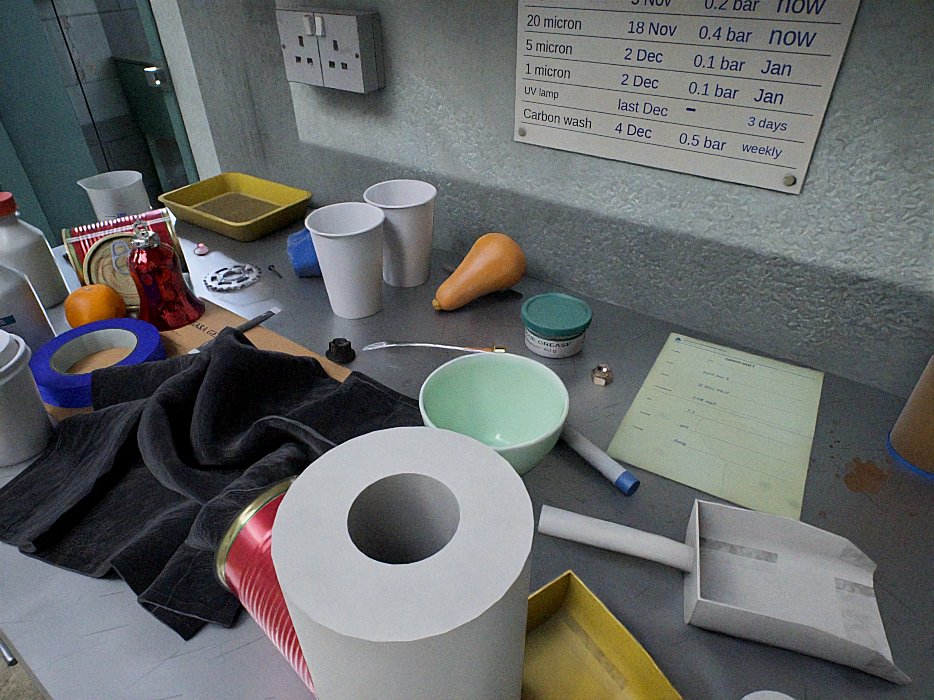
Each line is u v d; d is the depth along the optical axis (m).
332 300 0.683
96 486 0.462
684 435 0.520
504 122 0.687
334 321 0.685
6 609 0.402
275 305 0.716
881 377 0.573
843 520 0.445
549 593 0.367
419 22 0.691
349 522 0.150
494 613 0.131
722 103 0.538
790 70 0.496
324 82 0.773
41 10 1.911
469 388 0.500
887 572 0.410
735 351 0.618
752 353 0.617
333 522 0.147
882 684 0.351
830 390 0.566
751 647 0.370
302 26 0.749
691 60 0.537
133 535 0.442
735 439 0.515
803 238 0.555
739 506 0.458
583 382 0.585
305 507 0.151
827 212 0.533
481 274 0.679
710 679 0.355
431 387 0.470
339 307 0.681
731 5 0.499
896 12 0.443
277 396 0.551
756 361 0.604
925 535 0.433
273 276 0.776
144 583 0.406
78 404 0.562
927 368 0.463
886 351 0.559
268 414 0.535
